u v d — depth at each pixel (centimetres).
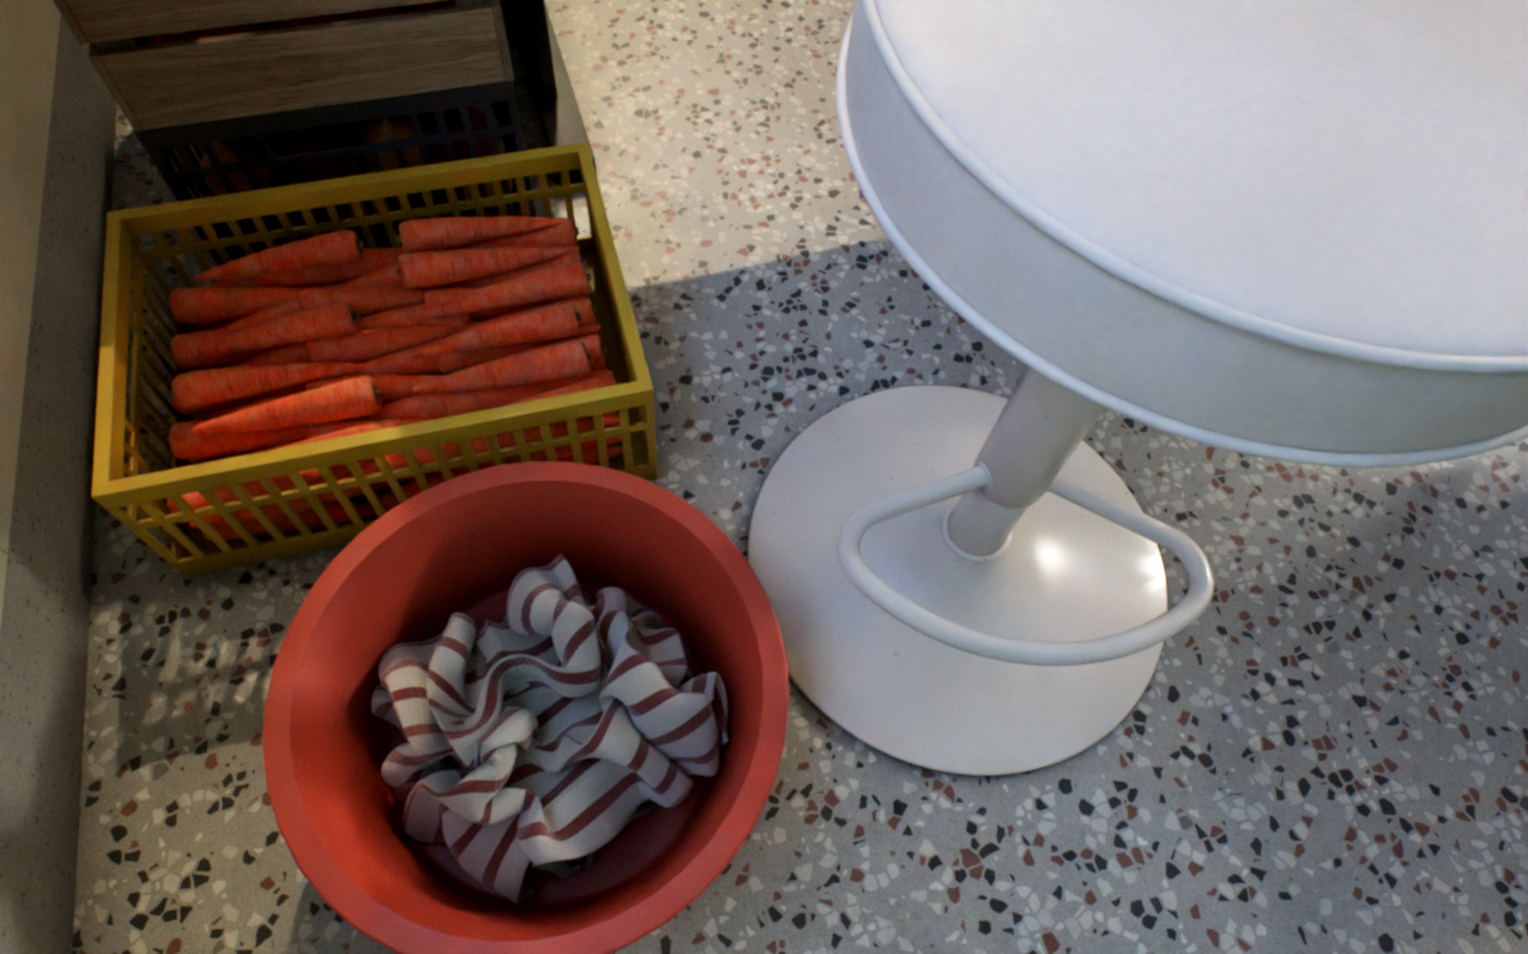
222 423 83.1
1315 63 35.1
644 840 78.7
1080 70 35.2
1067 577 88.9
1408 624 91.7
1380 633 91.1
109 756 80.1
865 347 104.0
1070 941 77.0
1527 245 32.5
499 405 88.8
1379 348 31.1
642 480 79.0
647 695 72.4
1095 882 79.2
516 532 83.0
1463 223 32.6
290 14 80.9
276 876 76.4
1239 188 32.9
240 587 87.6
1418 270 31.9
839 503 92.2
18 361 82.6
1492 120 34.3
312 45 83.7
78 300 95.8
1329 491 98.3
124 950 73.4
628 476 79.1
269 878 76.3
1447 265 32.0
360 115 91.2
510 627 79.7
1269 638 90.3
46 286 90.0
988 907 77.9
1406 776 84.7
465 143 100.0
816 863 78.9
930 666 84.8
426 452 85.1
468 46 87.7
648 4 129.6
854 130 43.1
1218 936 77.7
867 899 77.7
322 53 84.6
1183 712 86.4
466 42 87.3
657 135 117.8
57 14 104.5
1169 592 92.0
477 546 82.5
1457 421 34.8
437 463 82.5
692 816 79.5
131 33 78.8
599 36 126.0
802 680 85.3
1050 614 87.0
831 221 112.5
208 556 85.8
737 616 76.3
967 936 76.8
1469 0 37.1
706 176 114.9
